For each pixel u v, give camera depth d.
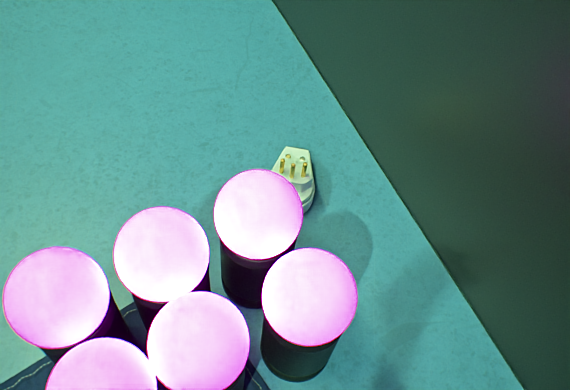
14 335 0.457
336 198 0.541
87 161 0.542
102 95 0.582
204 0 0.661
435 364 0.469
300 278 0.347
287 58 0.625
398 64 0.472
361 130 0.574
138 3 0.651
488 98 0.386
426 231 0.524
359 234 0.524
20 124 0.558
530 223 0.390
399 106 0.493
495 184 0.410
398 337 0.478
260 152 0.561
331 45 0.571
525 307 0.427
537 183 0.370
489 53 0.370
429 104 0.451
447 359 0.471
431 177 0.485
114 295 0.479
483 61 0.378
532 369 0.445
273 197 0.374
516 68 0.353
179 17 0.645
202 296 0.343
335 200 0.540
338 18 0.539
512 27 0.345
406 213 0.538
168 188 0.534
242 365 0.342
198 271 0.365
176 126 0.570
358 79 0.544
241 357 0.337
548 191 0.364
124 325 0.427
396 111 0.500
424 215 0.517
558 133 0.340
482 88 0.388
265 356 0.441
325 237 0.520
